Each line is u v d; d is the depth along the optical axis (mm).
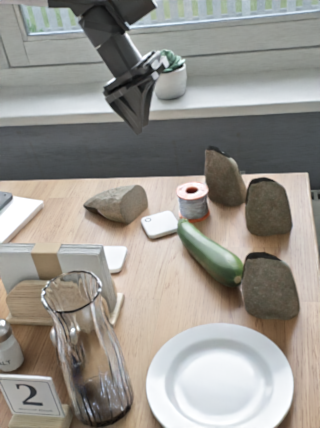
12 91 1383
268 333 774
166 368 728
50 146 1330
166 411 674
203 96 1223
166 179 1144
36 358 789
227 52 1286
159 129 1259
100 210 1035
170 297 856
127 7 838
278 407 660
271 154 1258
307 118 1192
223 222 998
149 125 1256
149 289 877
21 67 1385
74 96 1312
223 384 706
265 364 717
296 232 949
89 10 850
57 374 761
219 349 752
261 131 1226
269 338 767
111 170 1348
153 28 1281
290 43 1254
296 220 977
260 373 713
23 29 1328
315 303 810
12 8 1296
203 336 764
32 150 1345
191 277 888
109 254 946
